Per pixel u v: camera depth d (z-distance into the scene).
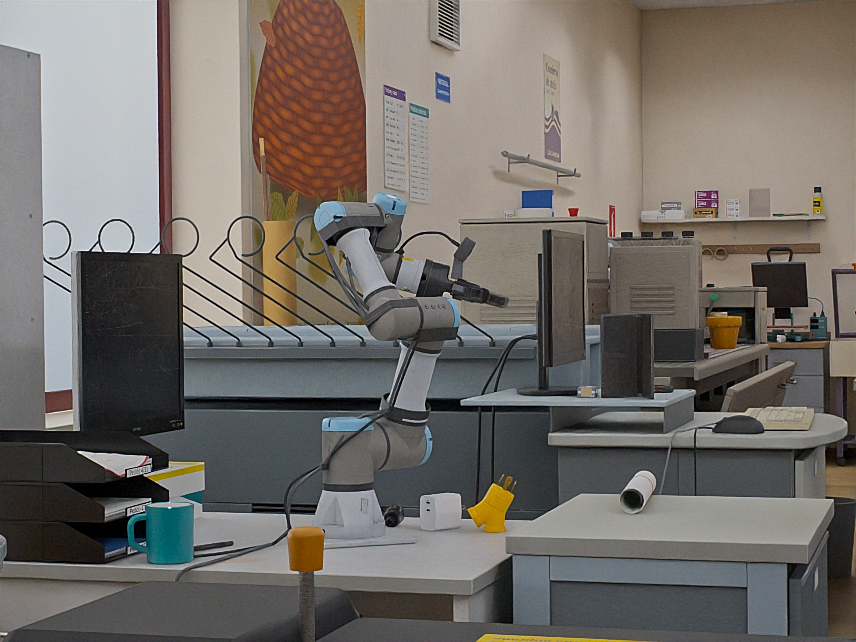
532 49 10.004
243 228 5.934
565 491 3.910
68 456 2.949
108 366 3.323
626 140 12.838
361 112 7.091
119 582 2.935
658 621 2.814
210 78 5.941
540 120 10.185
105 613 1.355
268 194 5.983
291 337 4.725
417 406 3.240
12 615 2.990
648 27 13.448
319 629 1.384
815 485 4.080
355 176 7.015
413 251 7.788
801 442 3.749
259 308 6.041
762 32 13.213
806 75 13.129
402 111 7.626
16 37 5.042
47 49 5.214
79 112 5.401
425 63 7.983
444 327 3.206
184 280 5.979
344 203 3.219
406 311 3.135
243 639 1.257
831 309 13.105
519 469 4.424
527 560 2.865
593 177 11.662
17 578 2.987
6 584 2.993
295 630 1.335
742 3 13.185
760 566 2.762
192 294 5.972
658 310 6.098
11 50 3.442
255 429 4.618
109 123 5.592
